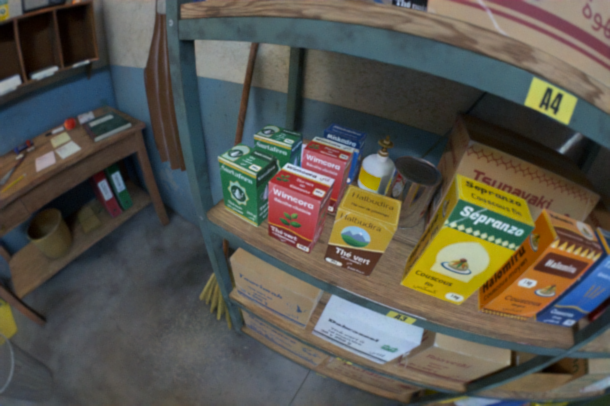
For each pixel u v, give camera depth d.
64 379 0.499
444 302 0.299
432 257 0.284
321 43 0.202
